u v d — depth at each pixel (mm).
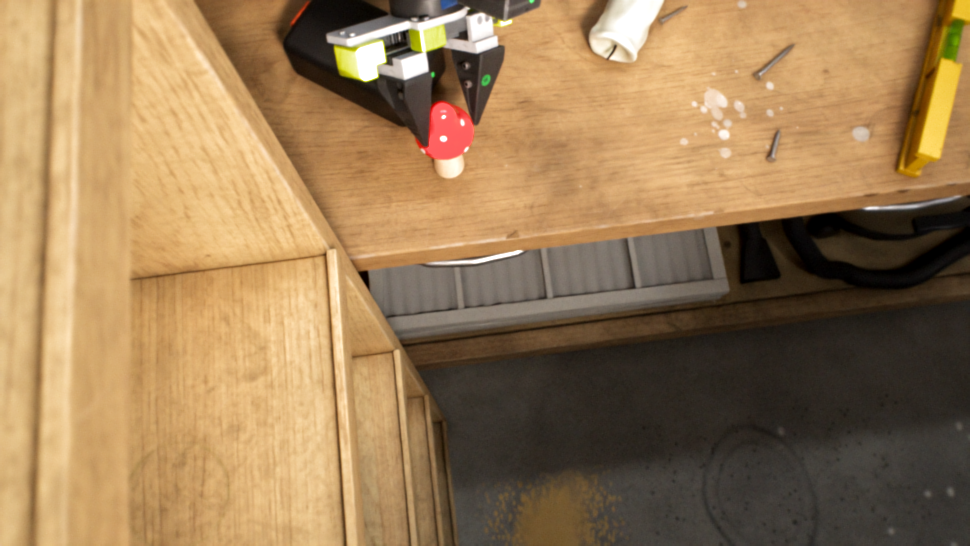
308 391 464
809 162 688
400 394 755
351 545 431
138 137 327
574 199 680
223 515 444
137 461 453
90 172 176
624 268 1419
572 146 695
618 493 1456
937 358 1523
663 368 1523
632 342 1501
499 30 730
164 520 443
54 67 177
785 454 1473
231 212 411
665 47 723
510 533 1437
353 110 707
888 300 1467
